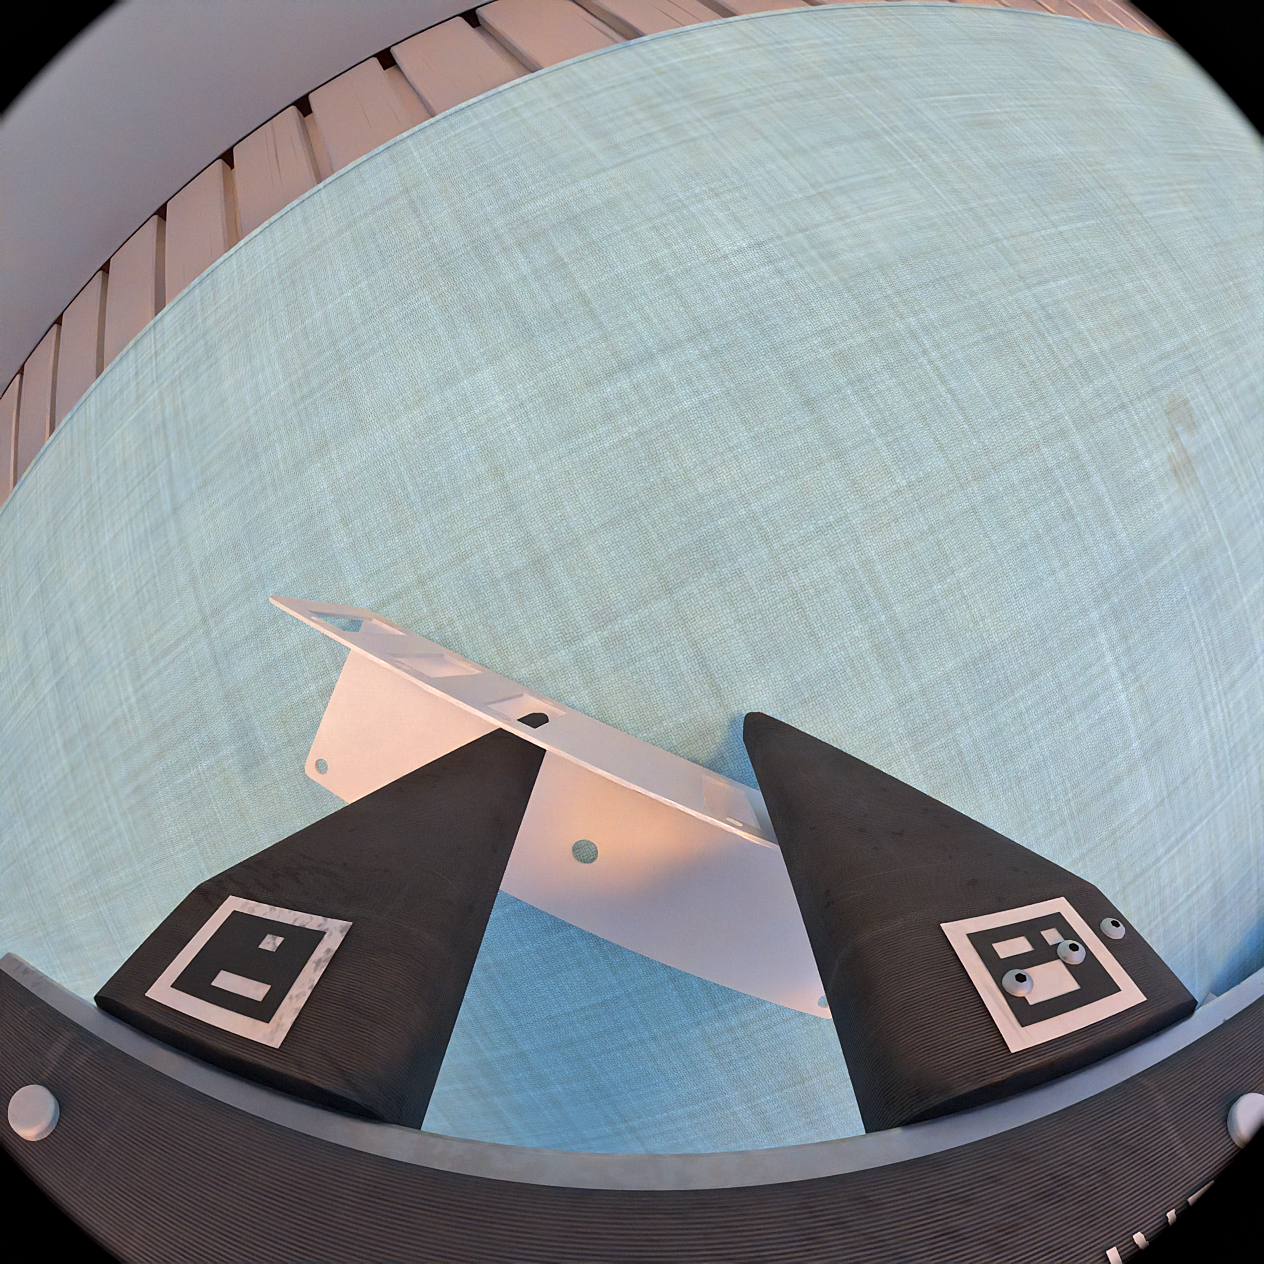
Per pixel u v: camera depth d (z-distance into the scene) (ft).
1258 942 0.344
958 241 0.436
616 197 0.479
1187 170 0.383
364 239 0.514
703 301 0.464
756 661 0.447
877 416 0.442
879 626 0.436
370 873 0.200
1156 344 0.402
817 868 0.217
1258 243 0.362
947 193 0.438
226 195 0.580
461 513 0.481
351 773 0.480
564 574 0.468
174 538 0.526
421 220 0.506
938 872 0.190
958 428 0.433
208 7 0.304
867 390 0.444
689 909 0.440
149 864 0.519
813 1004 0.422
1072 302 0.418
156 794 0.519
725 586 0.452
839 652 0.439
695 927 0.439
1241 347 0.379
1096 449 0.413
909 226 0.443
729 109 0.470
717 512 0.455
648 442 0.464
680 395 0.463
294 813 0.492
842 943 0.175
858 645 0.438
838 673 0.439
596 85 0.492
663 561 0.459
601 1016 0.449
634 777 0.322
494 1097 0.457
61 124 0.308
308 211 0.530
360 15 0.462
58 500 0.571
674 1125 0.434
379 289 0.506
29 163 0.319
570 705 0.463
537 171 0.492
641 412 0.466
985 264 0.432
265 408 0.516
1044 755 0.412
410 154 0.516
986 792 0.418
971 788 0.420
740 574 0.451
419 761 0.472
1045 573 0.418
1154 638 0.399
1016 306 0.427
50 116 0.280
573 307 0.478
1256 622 0.375
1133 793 0.395
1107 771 0.401
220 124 0.520
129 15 0.228
